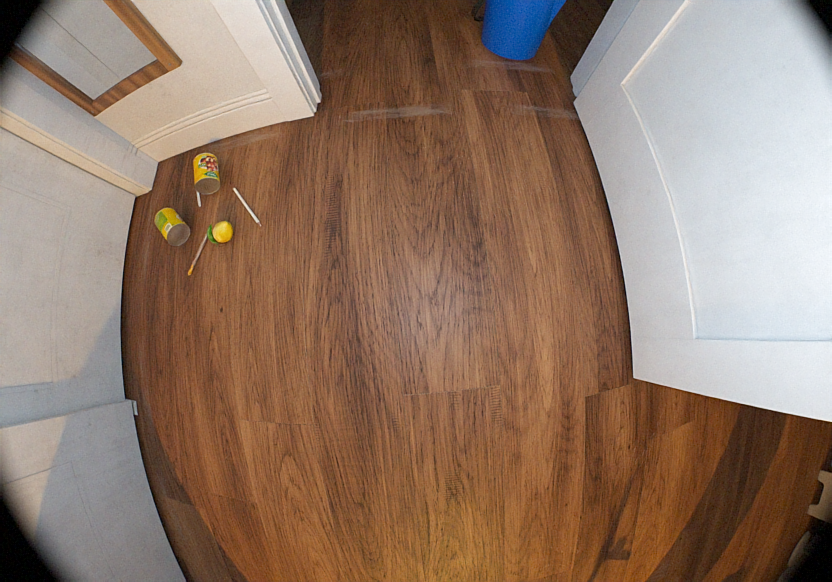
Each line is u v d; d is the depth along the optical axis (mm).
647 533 489
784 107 147
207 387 562
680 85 317
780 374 194
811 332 155
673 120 364
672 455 531
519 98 689
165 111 496
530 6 505
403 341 587
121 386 531
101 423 407
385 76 700
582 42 752
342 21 755
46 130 245
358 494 530
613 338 587
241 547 486
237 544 487
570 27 767
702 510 487
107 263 533
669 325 446
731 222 289
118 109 408
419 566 494
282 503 519
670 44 298
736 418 537
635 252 545
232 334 585
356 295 601
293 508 518
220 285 603
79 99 295
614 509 512
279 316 593
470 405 566
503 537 509
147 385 556
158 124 528
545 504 523
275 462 538
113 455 410
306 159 654
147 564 339
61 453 259
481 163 652
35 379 258
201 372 568
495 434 555
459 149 658
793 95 127
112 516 321
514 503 525
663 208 438
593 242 623
